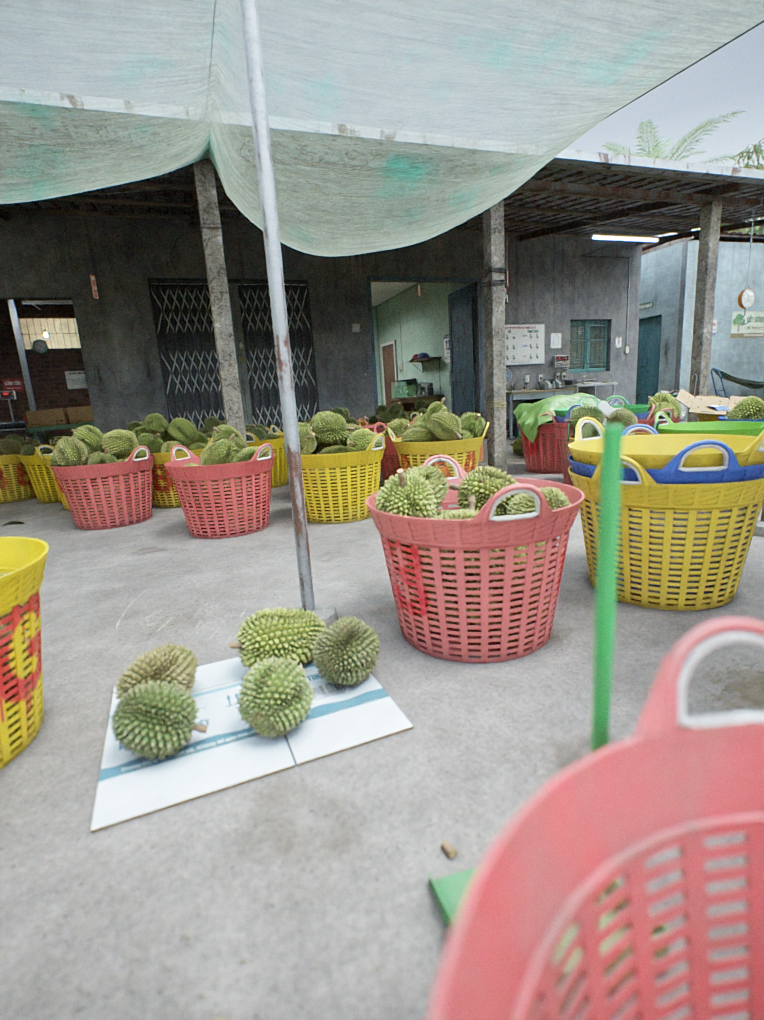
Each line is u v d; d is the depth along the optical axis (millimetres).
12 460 5208
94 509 3719
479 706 1387
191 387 7207
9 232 6188
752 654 1557
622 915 476
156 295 6912
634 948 485
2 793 1177
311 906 868
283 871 936
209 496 3211
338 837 1001
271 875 930
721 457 1663
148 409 7041
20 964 805
